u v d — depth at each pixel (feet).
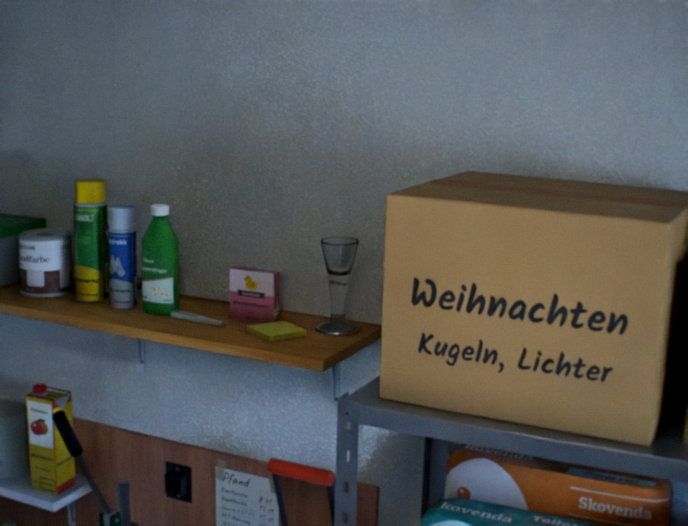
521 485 5.715
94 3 6.924
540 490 5.671
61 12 7.060
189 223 6.889
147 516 7.457
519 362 4.756
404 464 6.498
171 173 6.883
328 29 6.205
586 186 5.356
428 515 5.600
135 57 6.851
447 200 4.785
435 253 4.854
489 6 5.748
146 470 7.380
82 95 7.099
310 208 6.472
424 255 4.881
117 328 6.256
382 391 5.109
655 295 4.414
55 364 7.644
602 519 5.536
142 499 7.448
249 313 6.388
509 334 4.755
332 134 6.317
